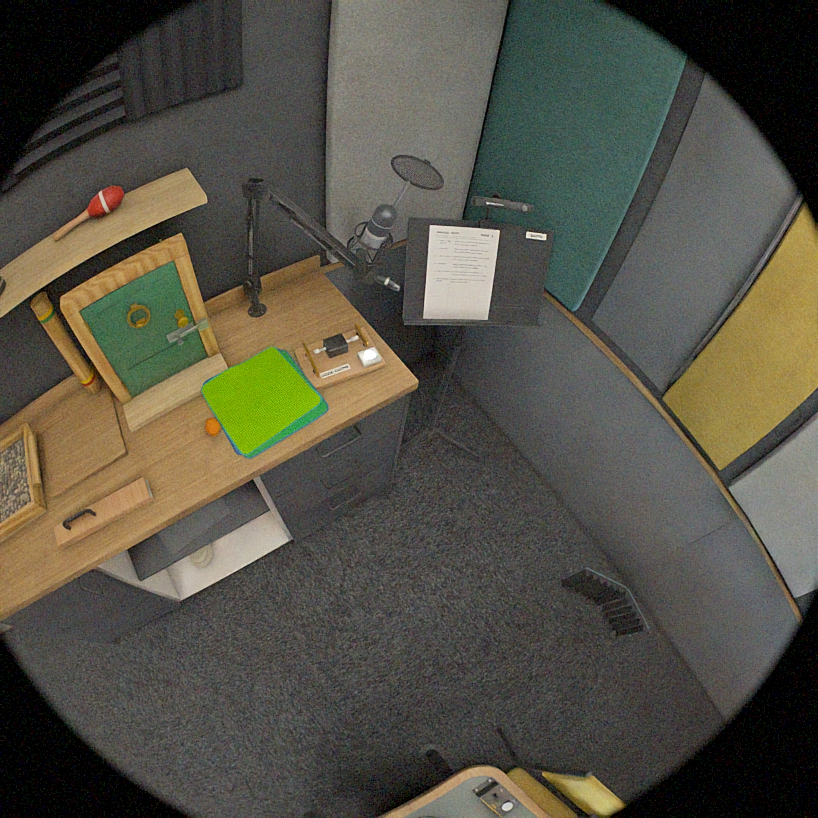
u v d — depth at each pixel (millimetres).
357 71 799
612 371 1356
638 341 1197
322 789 1117
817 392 651
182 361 1040
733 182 639
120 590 1001
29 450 826
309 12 615
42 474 857
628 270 1102
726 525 1095
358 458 1362
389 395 1117
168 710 1210
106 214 687
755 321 748
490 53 916
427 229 1103
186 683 1306
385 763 1223
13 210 525
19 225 567
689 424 1093
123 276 730
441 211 1450
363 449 1331
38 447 898
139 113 583
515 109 1045
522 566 1768
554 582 1730
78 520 789
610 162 901
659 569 1494
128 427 981
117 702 1158
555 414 1737
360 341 1187
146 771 982
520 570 1756
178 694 1267
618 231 1070
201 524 1255
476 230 1116
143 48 454
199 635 1445
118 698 1172
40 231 629
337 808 1064
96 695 1142
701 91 548
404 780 1178
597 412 1510
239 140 844
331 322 1242
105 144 603
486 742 1296
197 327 981
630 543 1619
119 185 716
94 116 516
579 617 1635
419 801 662
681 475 1238
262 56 670
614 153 871
